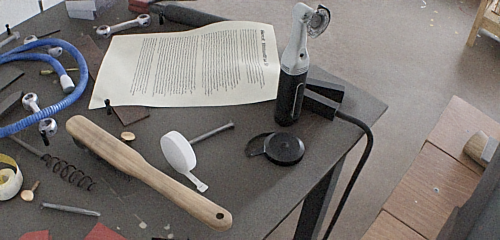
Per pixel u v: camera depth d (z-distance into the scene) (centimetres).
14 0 122.5
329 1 255.2
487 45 242.0
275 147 52.5
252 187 49.9
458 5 282.2
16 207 46.2
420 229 39.6
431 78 205.2
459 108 52.9
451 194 42.7
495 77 215.1
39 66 65.2
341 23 235.6
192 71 64.1
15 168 50.2
